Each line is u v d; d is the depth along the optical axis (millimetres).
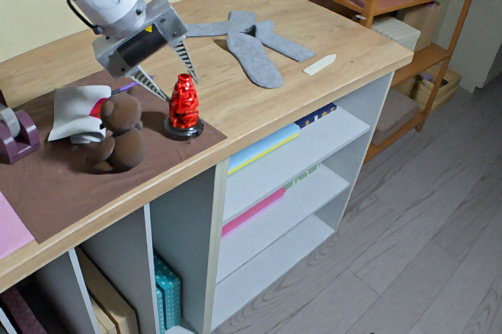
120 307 1193
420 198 2096
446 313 1677
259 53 996
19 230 624
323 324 1616
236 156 1157
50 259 632
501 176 2299
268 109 860
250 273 1605
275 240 1389
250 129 813
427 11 1797
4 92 855
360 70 1010
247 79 928
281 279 1730
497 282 1797
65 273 859
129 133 668
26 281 1475
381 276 1774
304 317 1630
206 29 1062
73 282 839
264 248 1364
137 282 1072
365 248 1862
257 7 1212
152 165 730
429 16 1842
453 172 2261
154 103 844
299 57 1002
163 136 780
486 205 2119
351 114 1407
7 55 947
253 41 1002
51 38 1007
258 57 982
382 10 1267
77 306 956
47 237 620
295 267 1772
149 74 916
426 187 2154
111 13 534
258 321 1606
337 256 1823
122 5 533
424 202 2080
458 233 1968
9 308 1158
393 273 1788
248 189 1141
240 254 1337
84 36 1029
